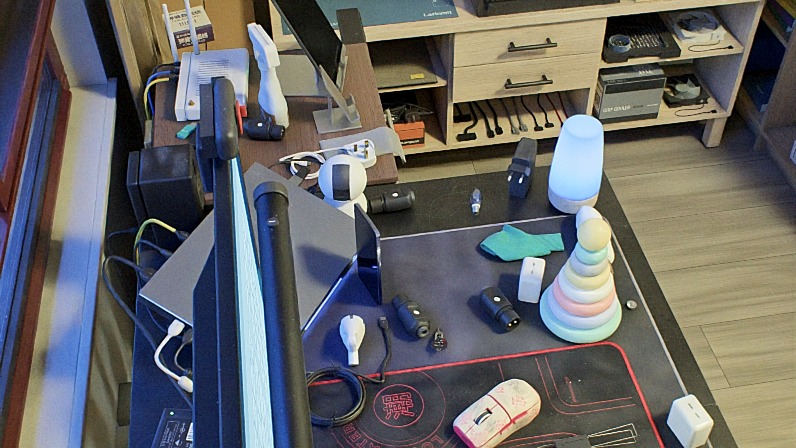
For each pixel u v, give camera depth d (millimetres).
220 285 609
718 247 2483
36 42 1505
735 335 2270
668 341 1335
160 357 1256
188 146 1434
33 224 1603
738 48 2512
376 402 1260
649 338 1335
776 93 2610
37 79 1469
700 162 2731
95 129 1900
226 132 671
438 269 1439
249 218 882
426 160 2759
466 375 1290
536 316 1368
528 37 2345
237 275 652
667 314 1370
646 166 2723
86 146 1861
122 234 1970
